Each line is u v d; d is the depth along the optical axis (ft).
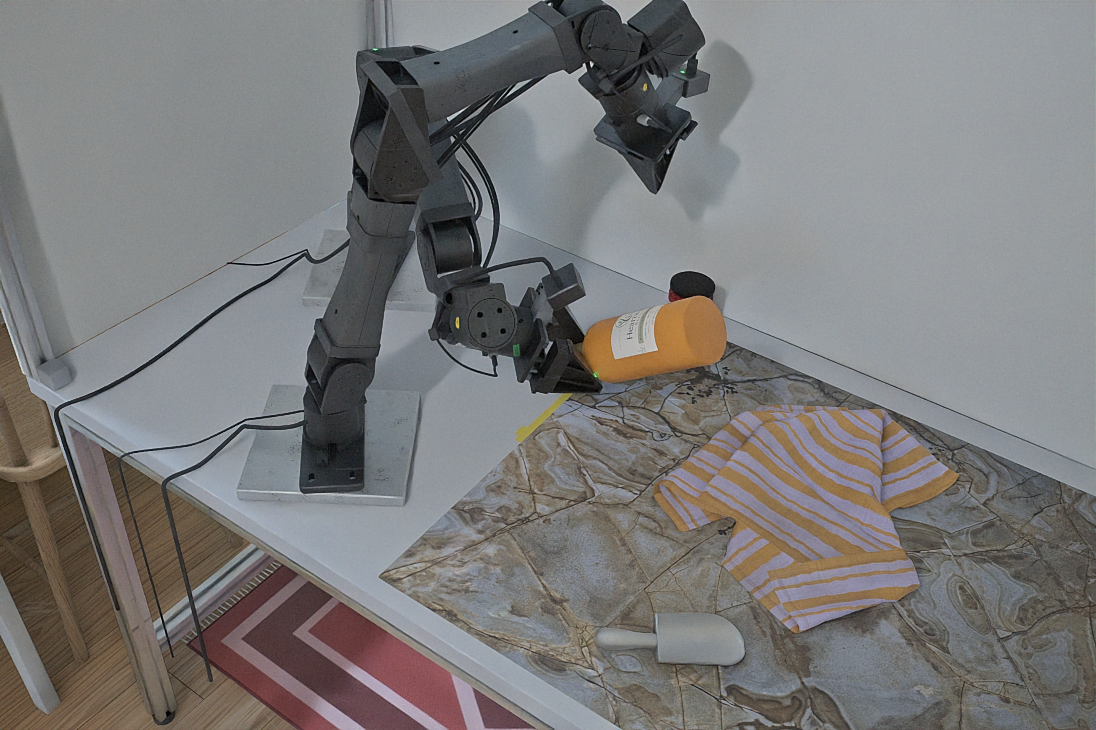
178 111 4.541
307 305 4.935
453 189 3.856
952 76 3.894
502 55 3.365
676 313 3.726
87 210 4.344
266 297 4.965
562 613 3.576
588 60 3.525
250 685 6.255
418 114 3.314
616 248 5.260
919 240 4.300
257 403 4.356
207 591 5.965
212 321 4.787
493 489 4.029
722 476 4.075
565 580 3.693
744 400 4.560
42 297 4.326
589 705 3.295
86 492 4.783
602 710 3.284
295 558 3.799
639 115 3.775
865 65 4.062
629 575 3.730
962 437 4.472
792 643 3.538
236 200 5.051
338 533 3.814
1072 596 3.784
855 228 4.440
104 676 6.258
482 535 3.837
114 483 7.521
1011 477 4.274
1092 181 3.797
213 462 4.063
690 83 3.942
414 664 6.446
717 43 4.375
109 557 5.062
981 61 3.809
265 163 5.118
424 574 3.673
